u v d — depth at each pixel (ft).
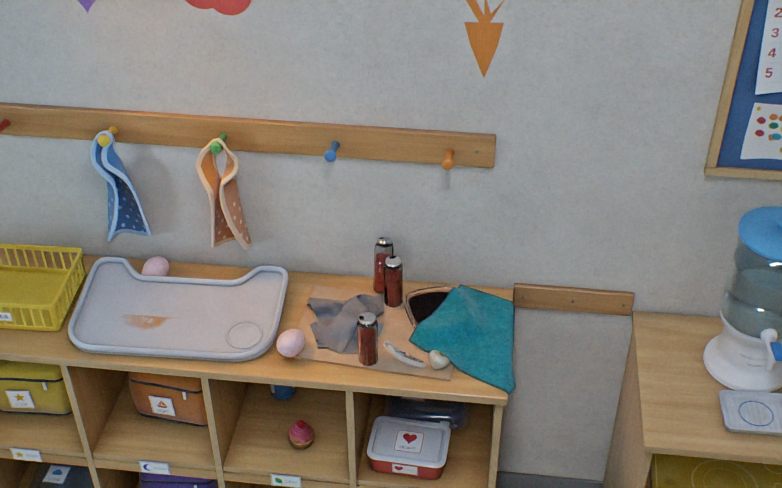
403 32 7.077
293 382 7.548
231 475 8.392
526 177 7.684
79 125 7.838
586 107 7.255
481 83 7.244
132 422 8.733
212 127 7.694
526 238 8.035
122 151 8.013
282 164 7.895
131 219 8.376
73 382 7.972
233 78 7.477
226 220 7.872
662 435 7.270
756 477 8.446
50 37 7.460
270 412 8.813
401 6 6.959
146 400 8.594
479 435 8.602
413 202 7.959
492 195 7.824
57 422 8.737
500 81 7.215
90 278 8.190
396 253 8.295
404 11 6.979
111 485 8.971
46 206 8.459
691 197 7.608
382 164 7.777
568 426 9.283
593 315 8.435
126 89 7.653
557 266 8.167
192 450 8.492
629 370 8.395
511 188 7.762
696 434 7.276
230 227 7.921
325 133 7.599
